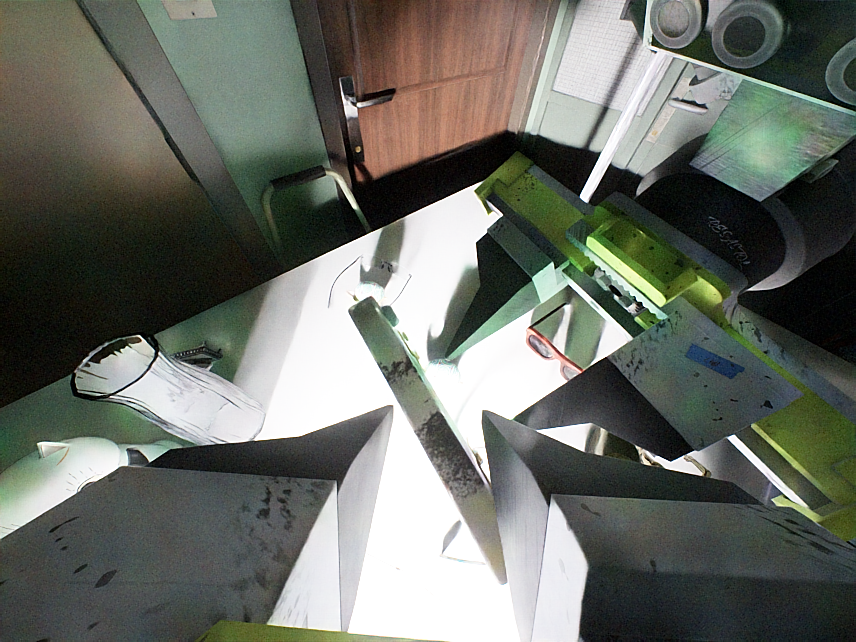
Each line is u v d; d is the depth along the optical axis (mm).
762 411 79
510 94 1180
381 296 518
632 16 105
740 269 90
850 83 52
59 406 411
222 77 563
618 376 100
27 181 497
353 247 648
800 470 81
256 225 788
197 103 564
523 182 148
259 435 395
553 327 522
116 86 497
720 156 78
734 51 63
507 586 306
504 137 1332
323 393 434
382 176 1025
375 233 682
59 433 388
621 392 98
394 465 376
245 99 608
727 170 78
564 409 109
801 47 55
